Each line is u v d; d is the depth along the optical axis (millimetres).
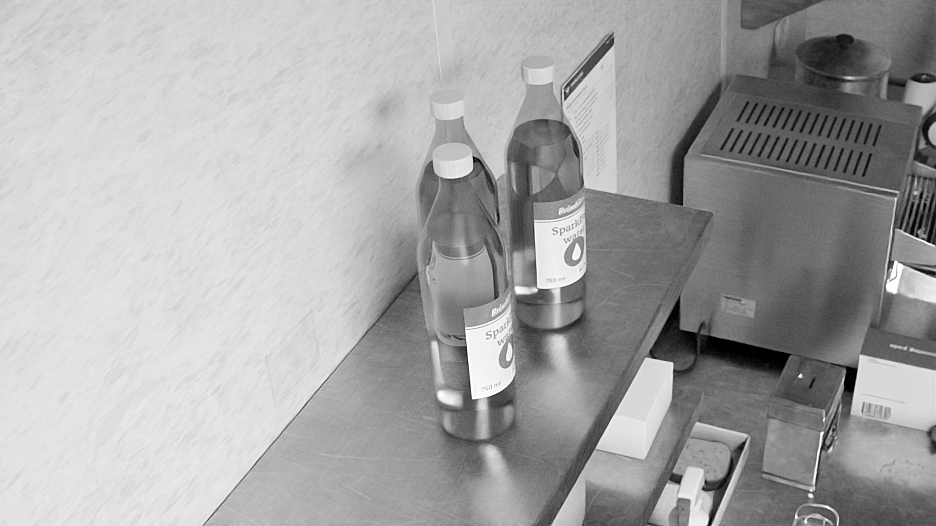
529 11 1486
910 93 2660
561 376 1177
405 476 1080
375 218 1233
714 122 2227
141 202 887
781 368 2279
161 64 873
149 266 912
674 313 2417
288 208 1079
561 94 1646
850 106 2249
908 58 3278
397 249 1293
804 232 2097
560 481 1060
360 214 1203
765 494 2011
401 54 1210
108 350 886
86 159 820
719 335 2318
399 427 1135
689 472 1673
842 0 3276
